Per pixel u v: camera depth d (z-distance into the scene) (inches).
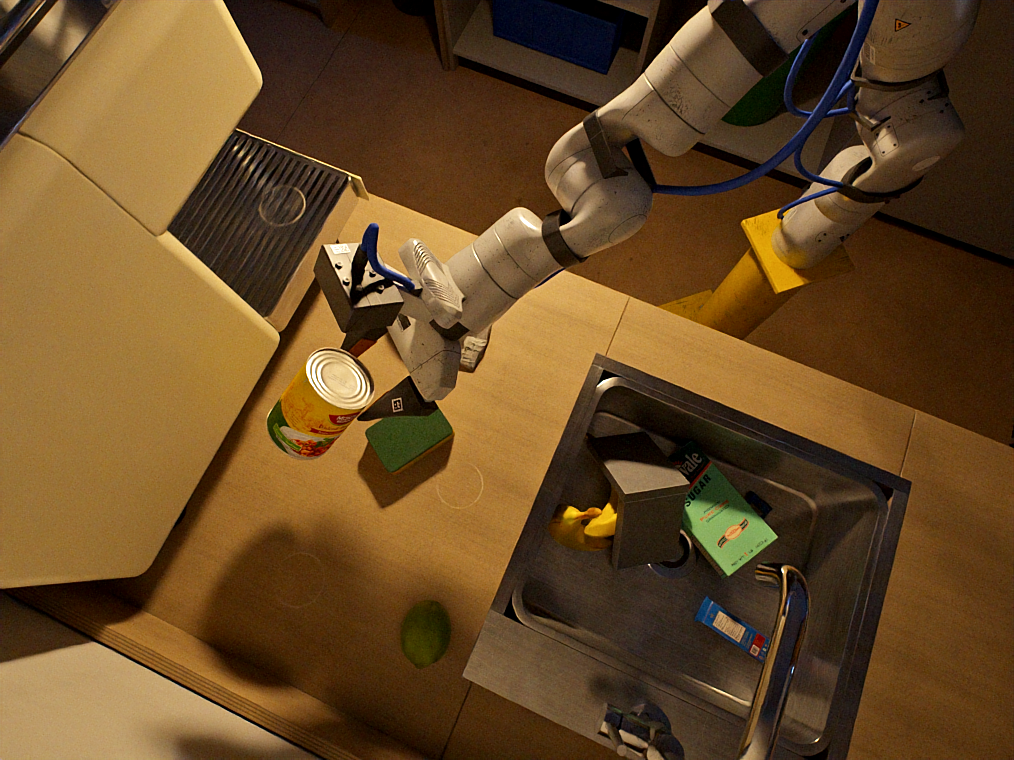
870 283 72.49
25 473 17.41
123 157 16.33
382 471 30.02
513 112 79.53
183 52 16.82
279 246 28.16
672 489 31.73
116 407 19.86
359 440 30.47
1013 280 72.65
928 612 28.18
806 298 71.91
